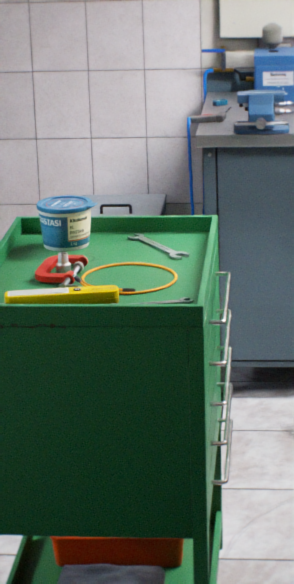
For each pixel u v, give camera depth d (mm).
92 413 2684
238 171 4381
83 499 2743
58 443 2711
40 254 3061
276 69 4686
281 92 4248
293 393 4653
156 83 4991
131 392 2663
